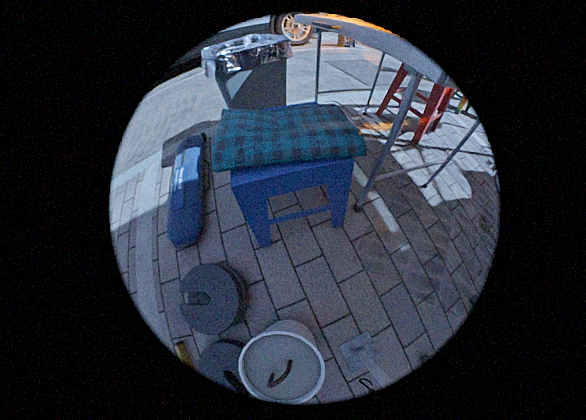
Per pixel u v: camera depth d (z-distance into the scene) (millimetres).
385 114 940
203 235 571
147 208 625
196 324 353
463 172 730
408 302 457
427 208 621
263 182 291
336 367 373
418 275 497
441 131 905
